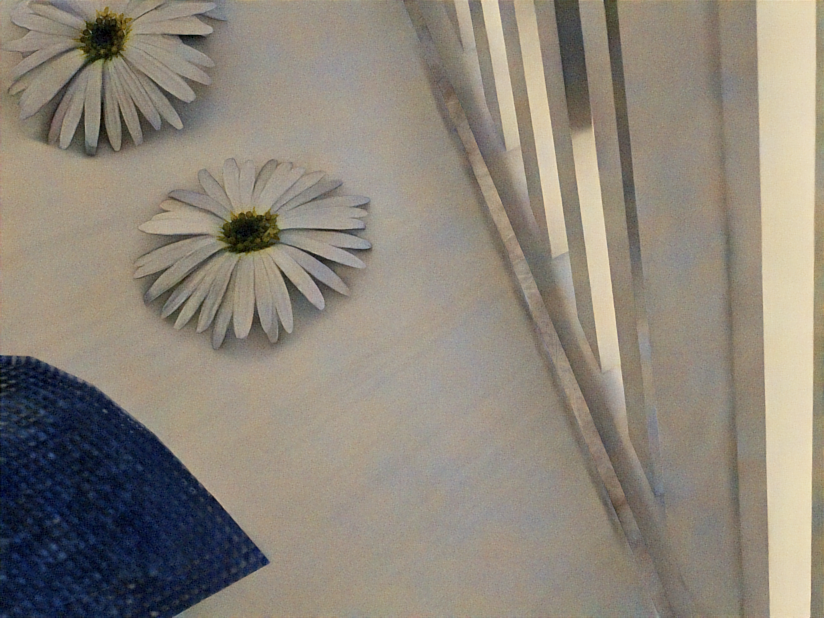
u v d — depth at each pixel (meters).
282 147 0.358
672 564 0.297
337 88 0.365
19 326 0.340
